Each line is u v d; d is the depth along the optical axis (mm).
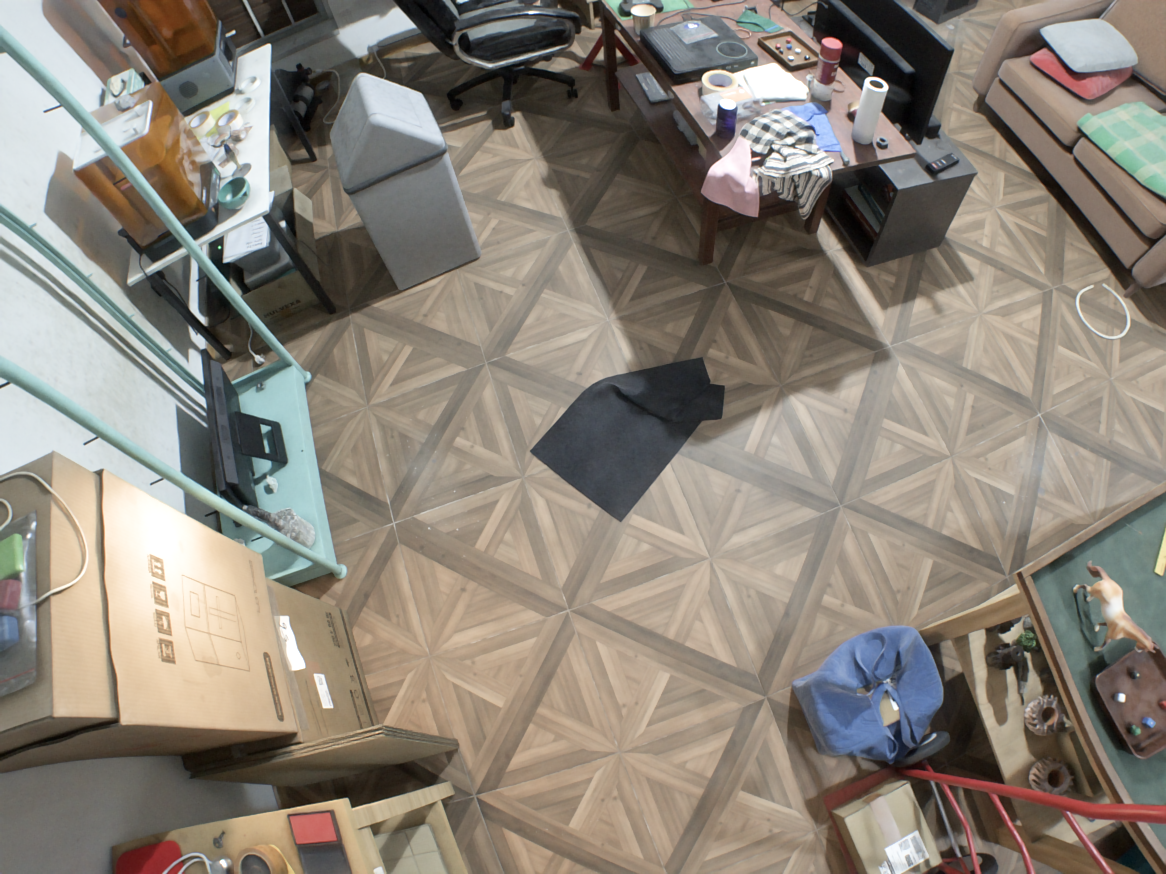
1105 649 1177
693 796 1835
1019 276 2427
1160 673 1136
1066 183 2398
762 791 1820
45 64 1714
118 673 881
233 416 2078
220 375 2046
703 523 2159
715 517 2163
